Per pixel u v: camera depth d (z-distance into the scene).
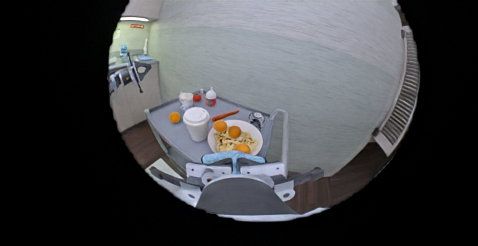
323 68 0.480
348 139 0.506
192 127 0.231
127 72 0.140
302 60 0.498
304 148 0.594
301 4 0.439
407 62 0.228
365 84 0.430
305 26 0.461
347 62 0.442
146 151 0.356
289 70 0.523
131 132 0.367
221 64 0.607
